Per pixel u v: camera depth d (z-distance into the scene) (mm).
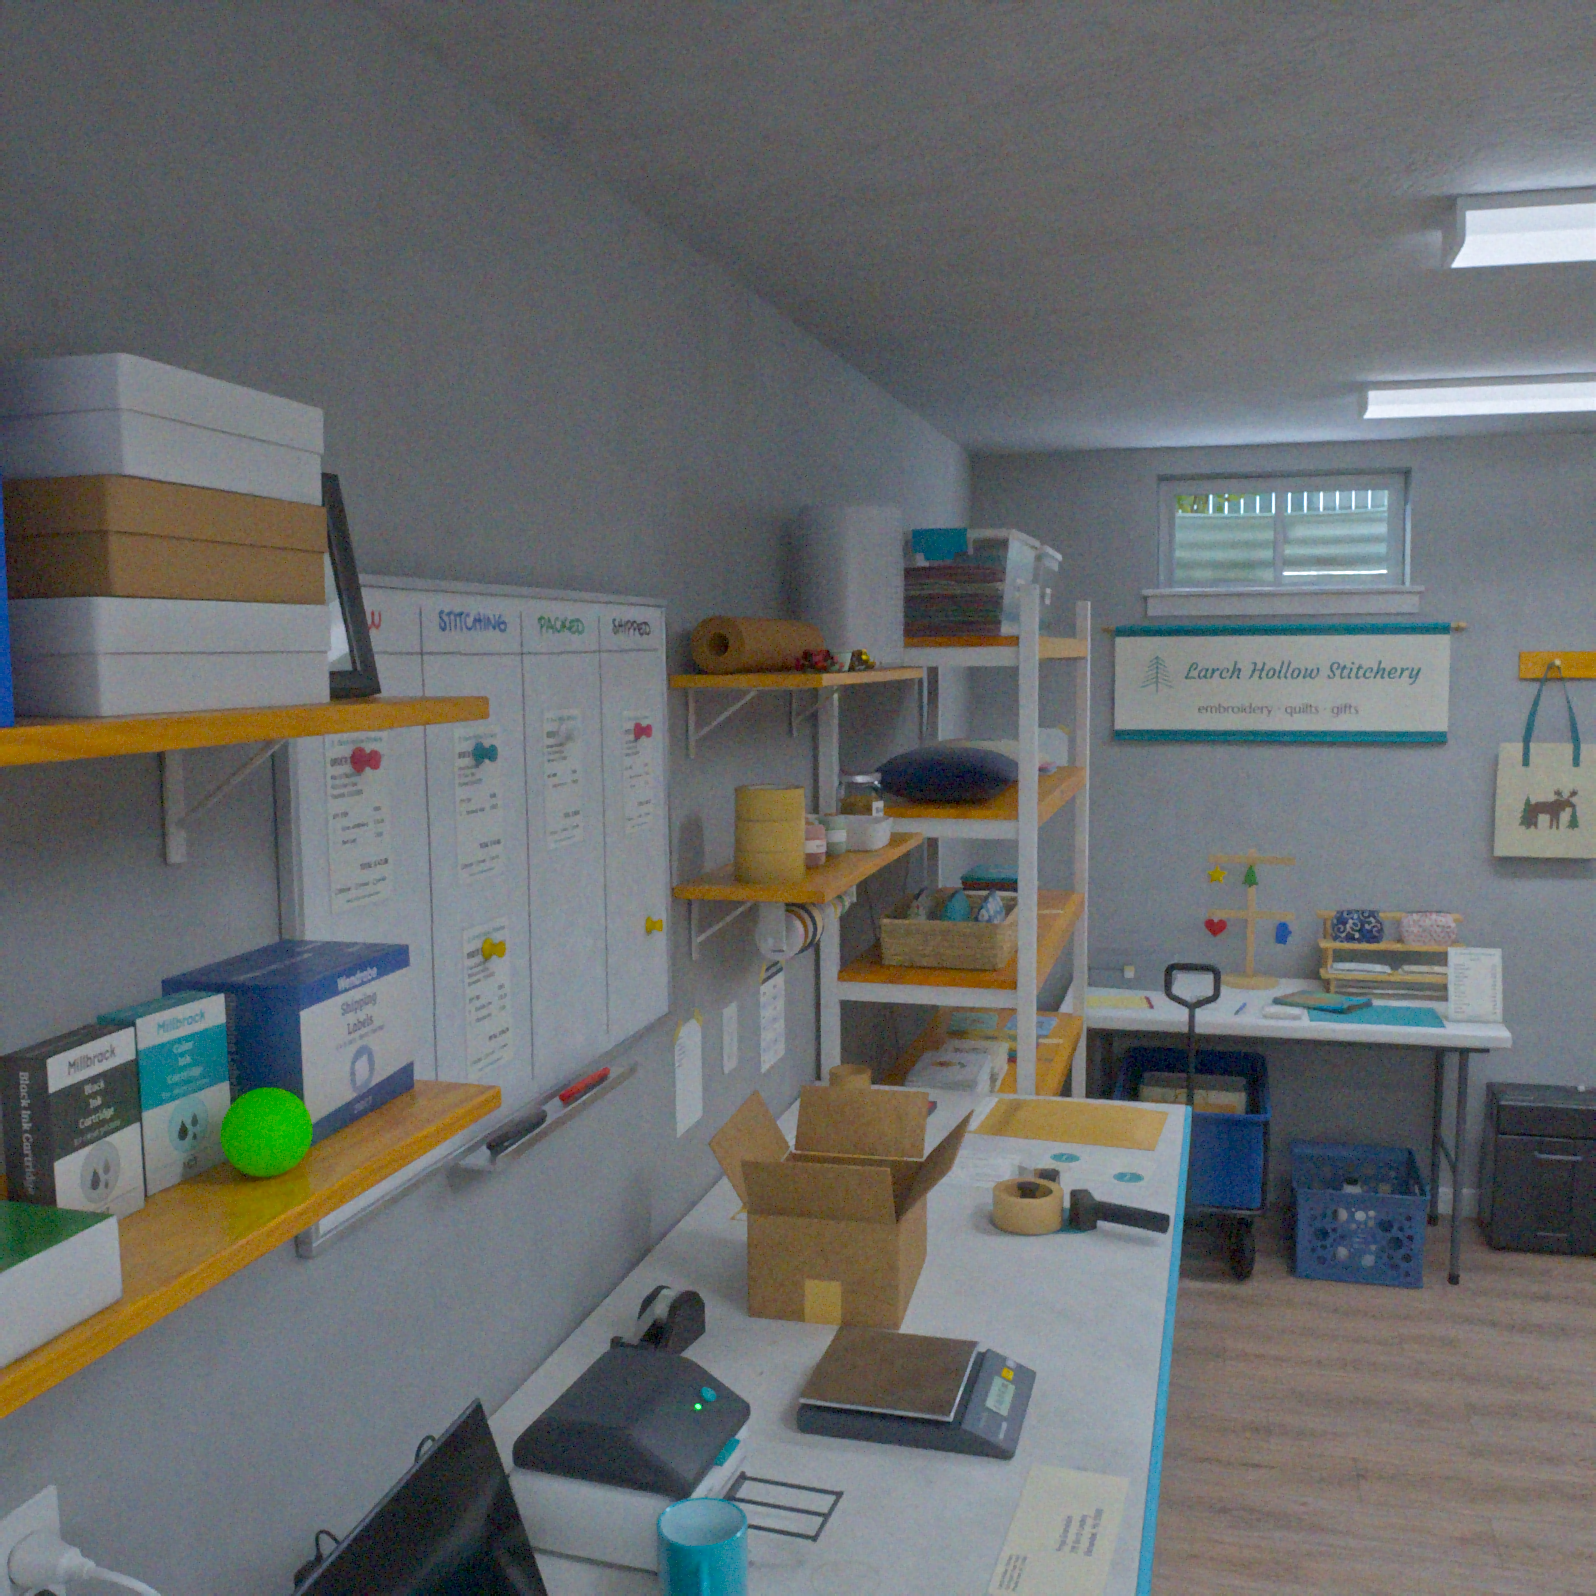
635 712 2116
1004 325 2929
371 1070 1172
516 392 1779
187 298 1210
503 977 1741
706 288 2413
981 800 3182
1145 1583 1408
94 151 1104
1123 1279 2104
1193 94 1700
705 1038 2476
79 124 1088
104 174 1115
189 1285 868
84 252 1098
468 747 1651
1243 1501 3134
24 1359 756
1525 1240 4384
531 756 1804
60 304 1076
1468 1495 3134
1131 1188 2462
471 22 1486
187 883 1228
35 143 1048
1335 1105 4796
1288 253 2395
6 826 1040
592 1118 2035
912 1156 2187
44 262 1060
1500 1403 3520
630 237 2105
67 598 852
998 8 1468
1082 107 1742
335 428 1419
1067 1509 1532
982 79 1654
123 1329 814
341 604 1202
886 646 2791
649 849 2180
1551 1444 3328
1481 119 1774
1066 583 4863
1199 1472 3251
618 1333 1951
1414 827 4650
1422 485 4547
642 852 2154
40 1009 1073
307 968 1135
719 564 2501
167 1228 935
